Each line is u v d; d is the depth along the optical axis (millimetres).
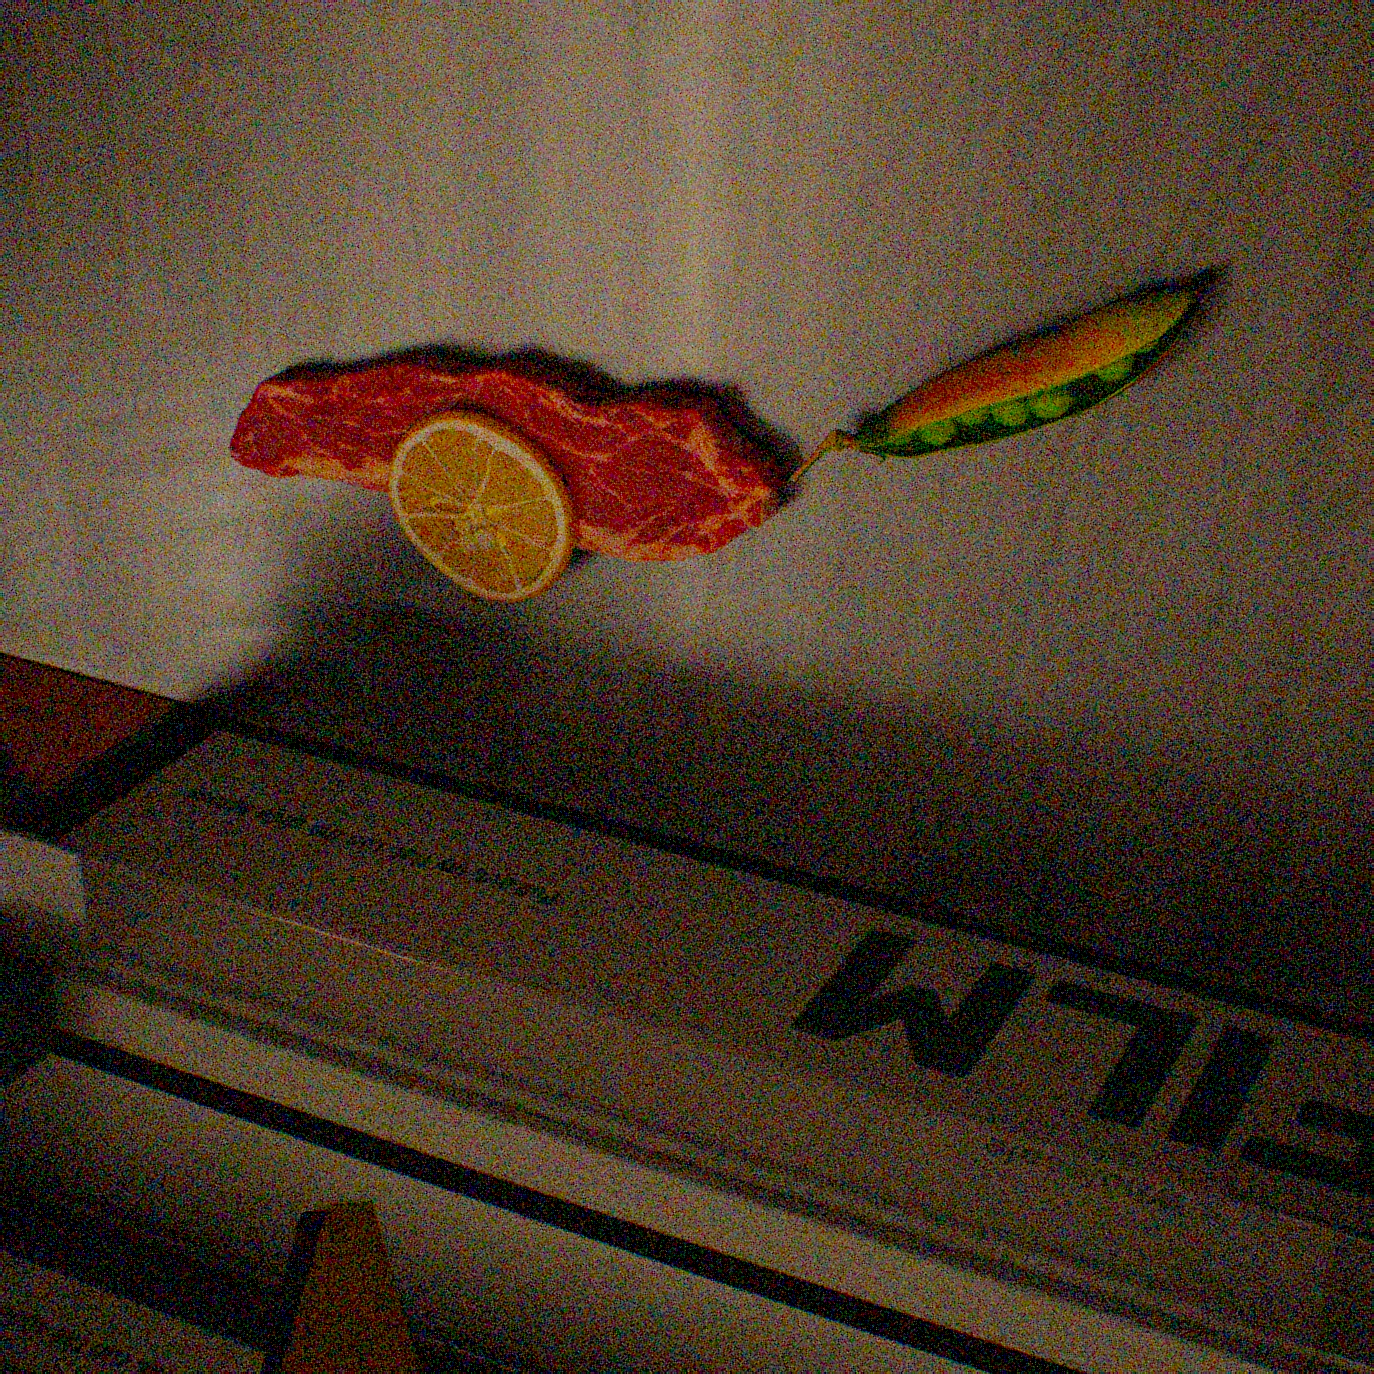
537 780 614
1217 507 503
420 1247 558
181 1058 557
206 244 590
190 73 571
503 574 578
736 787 588
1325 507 493
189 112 575
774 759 579
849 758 570
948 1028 545
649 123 524
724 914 585
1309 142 464
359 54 548
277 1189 571
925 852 572
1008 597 534
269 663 638
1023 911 566
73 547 651
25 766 2079
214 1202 583
